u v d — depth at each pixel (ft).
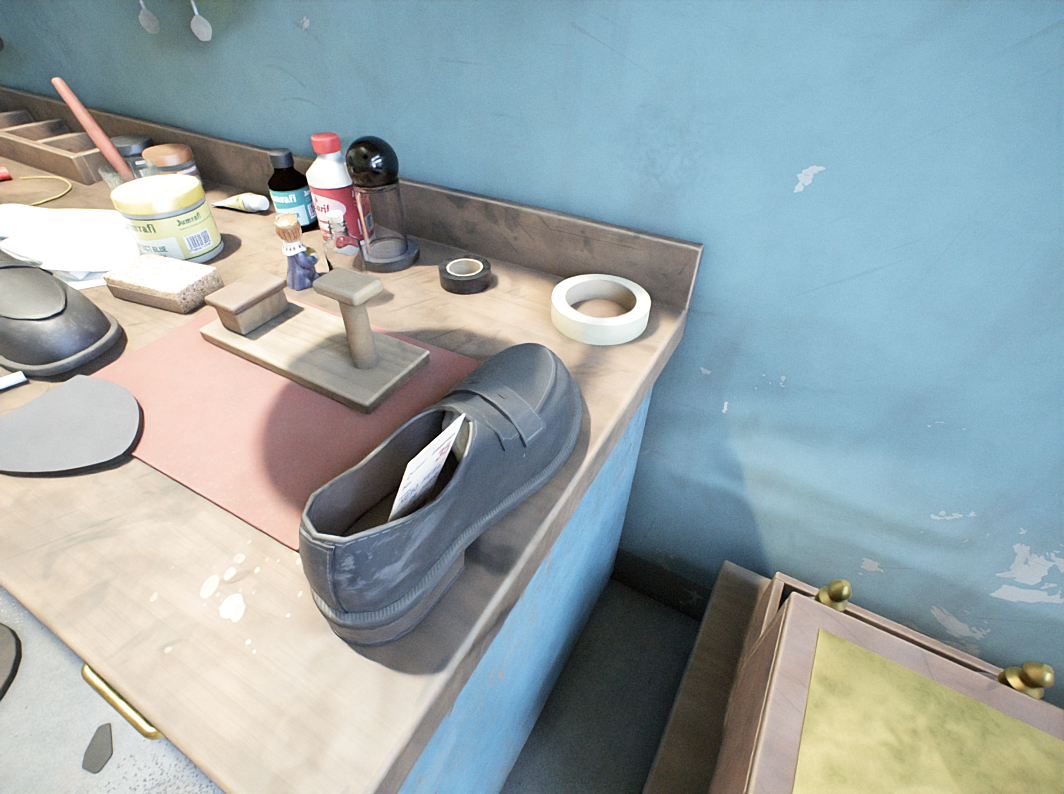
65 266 2.067
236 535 1.224
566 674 2.923
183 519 1.258
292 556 1.183
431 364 1.678
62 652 3.028
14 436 1.431
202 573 1.152
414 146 2.168
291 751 0.901
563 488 1.324
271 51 2.255
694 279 1.835
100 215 2.320
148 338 1.817
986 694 1.553
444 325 1.863
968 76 1.251
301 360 1.622
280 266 2.198
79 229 2.148
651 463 2.558
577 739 2.686
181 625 1.066
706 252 1.812
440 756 1.357
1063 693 2.137
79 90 3.168
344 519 1.084
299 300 1.971
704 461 2.377
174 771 2.597
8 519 1.262
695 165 1.665
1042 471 1.679
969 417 1.691
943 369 1.646
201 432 1.457
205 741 0.914
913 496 1.953
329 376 1.564
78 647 1.038
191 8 2.344
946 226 1.433
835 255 1.612
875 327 1.675
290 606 1.095
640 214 1.852
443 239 2.310
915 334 1.628
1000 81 1.231
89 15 2.722
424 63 1.928
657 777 1.909
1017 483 1.739
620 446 2.035
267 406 1.536
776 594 2.170
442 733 1.304
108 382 1.575
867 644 1.658
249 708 0.951
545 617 1.914
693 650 2.249
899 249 1.518
